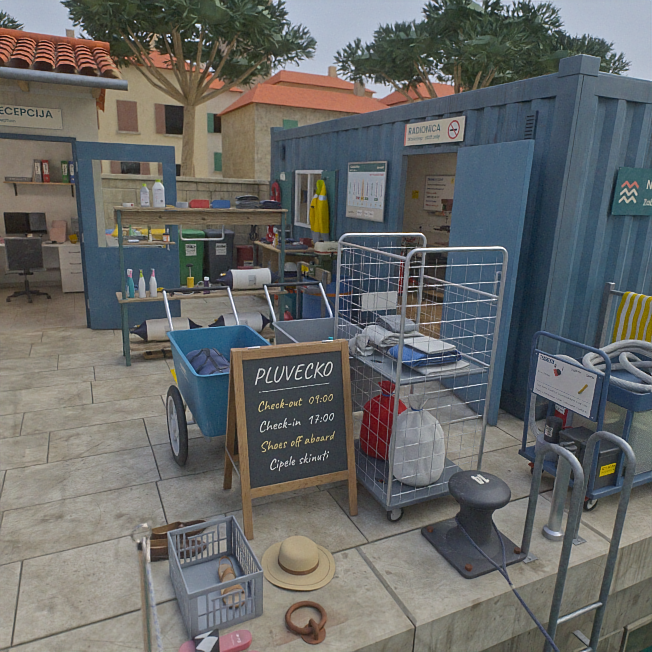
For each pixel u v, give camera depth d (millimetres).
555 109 3560
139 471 3158
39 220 7721
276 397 2631
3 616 2091
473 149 4078
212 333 3727
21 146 7627
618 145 3698
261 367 2598
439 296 7772
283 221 5186
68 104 5449
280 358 2636
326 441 2742
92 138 5620
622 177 3787
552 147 3607
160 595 2226
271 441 2624
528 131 3760
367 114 5793
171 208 4686
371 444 3067
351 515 2798
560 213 3616
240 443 2556
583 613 2497
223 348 3779
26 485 2973
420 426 2756
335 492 3018
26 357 5031
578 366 2763
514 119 3916
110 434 3596
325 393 2735
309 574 2346
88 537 2566
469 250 2443
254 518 2758
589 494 2811
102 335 5812
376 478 2883
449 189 8264
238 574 2350
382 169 5589
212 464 3267
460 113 4483
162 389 4394
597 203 3771
